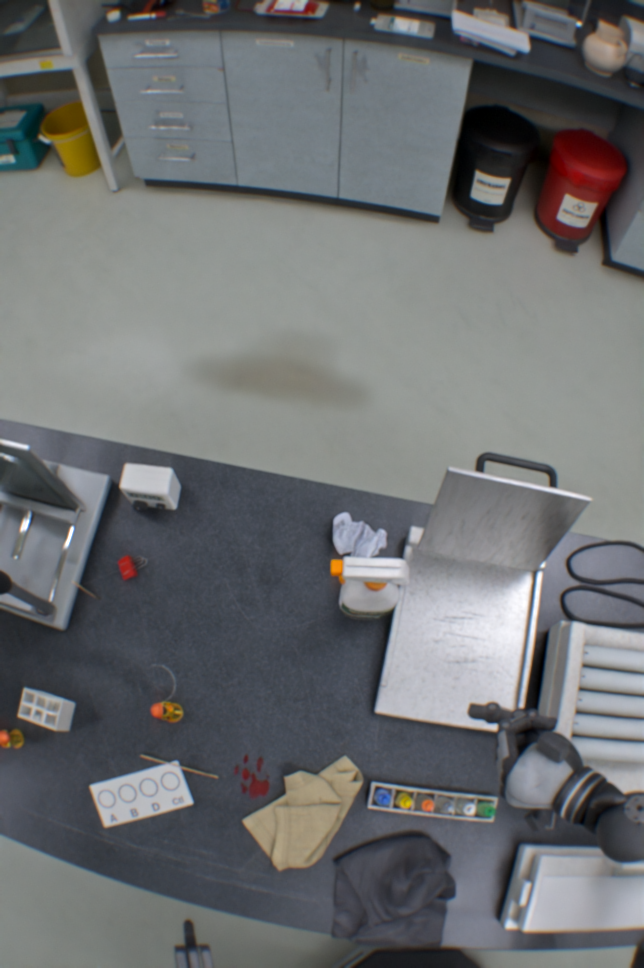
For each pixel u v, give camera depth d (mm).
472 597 954
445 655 923
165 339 2199
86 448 1065
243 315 2232
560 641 878
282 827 842
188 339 2197
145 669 935
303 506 1029
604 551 1000
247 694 924
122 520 1019
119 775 874
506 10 1661
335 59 1694
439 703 898
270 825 847
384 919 775
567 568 991
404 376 2144
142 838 839
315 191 2292
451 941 778
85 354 2182
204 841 841
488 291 2280
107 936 1490
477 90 2271
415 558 976
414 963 1299
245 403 2106
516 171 2126
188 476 1046
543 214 2339
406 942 775
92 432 2071
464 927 786
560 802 548
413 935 778
